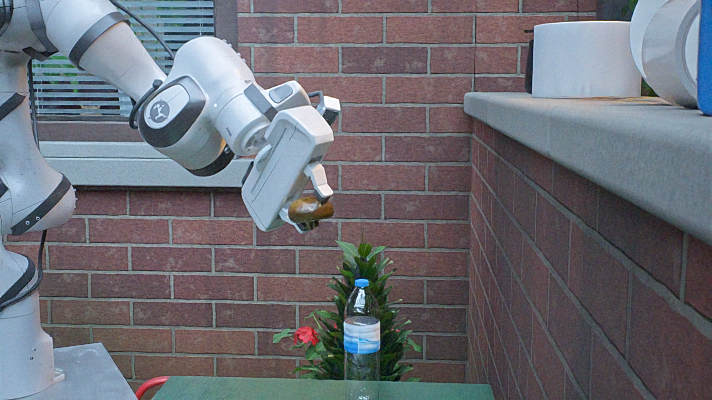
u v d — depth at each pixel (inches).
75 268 88.58
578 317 30.44
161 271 87.98
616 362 24.85
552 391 35.75
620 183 20.67
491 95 59.52
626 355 23.73
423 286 86.25
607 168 22.04
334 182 85.42
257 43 84.05
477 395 47.31
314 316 87.49
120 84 51.62
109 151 85.00
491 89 83.07
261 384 48.90
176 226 87.20
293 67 84.13
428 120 83.91
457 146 84.06
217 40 47.38
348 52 83.54
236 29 84.99
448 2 82.22
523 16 81.91
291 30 83.64
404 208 85.28
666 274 20.13
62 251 88.42
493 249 61.47
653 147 17.92
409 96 83.72
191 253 87.49
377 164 84.86
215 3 84.93
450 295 86.18
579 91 46.00
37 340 58.99
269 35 83.86
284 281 87.20
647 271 21.73
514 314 48.83
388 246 85.93
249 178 46.55
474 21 82.29
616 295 24.92
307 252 86.61
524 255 44.87
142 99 47.87
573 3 81.42
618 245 24.75
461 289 86.01
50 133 87.79
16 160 56.60
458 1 82.14
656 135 17.87
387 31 83.00
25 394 57.80
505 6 81.90
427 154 84.38
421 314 86.66
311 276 86.93
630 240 23.42
